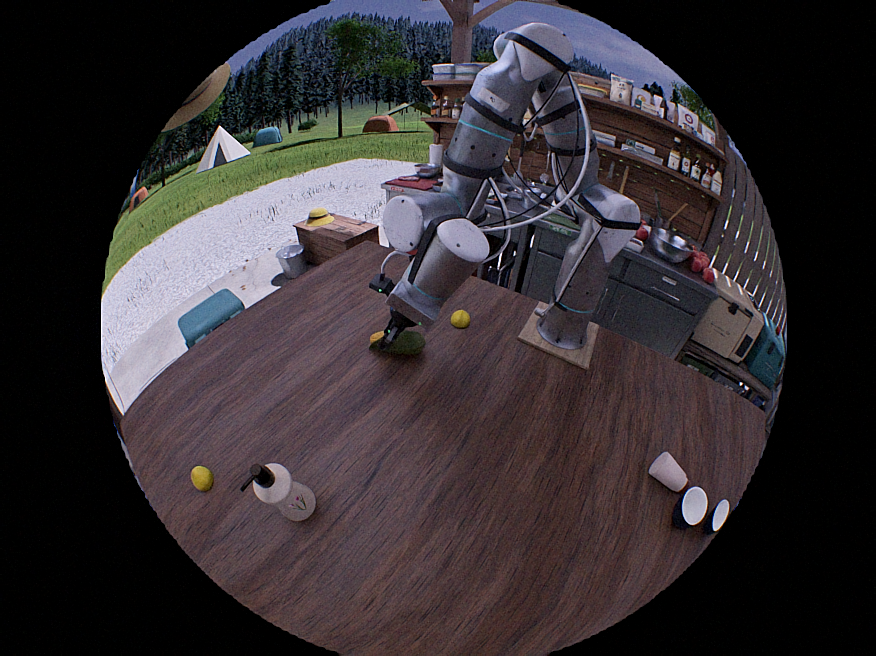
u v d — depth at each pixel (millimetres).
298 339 747
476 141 419
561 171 525
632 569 320
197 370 625
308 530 391
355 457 512
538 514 438
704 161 1074
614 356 751
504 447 545
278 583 295
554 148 503
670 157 1138
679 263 1208
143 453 382
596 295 654
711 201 1190
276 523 388
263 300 876
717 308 1205
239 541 337
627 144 1321
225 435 502
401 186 1780
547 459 524
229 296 1065
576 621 256
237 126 36654
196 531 309
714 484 410
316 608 275
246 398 585
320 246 2328
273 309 842
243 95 39155
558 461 519
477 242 442
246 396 589
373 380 660
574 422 589
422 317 518
